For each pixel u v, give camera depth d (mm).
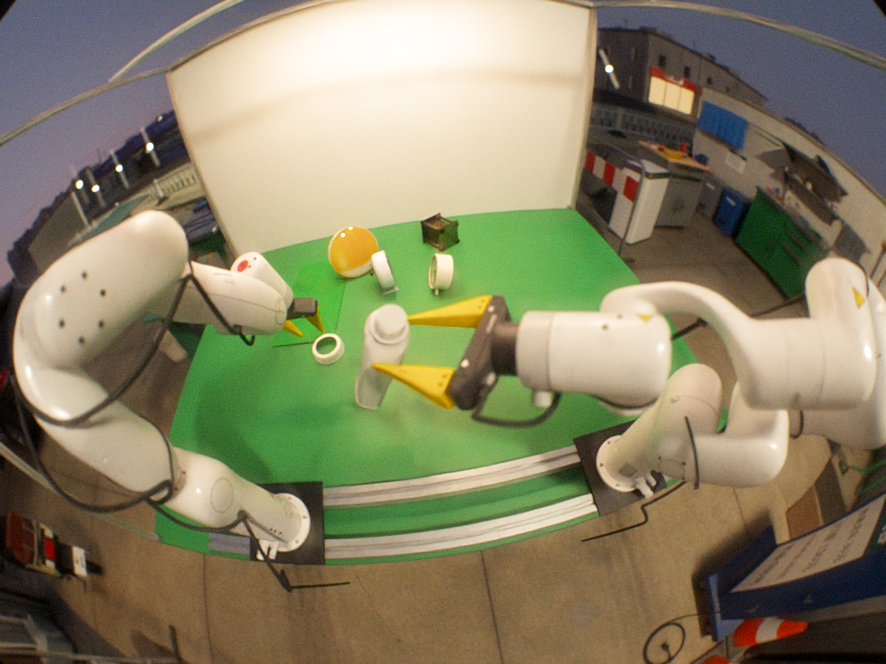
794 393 141
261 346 894
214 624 821
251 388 792
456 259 1110
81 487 1124
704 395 311
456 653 864
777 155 1737
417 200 1245
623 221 2554
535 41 759
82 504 107
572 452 598
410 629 947
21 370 78
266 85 741
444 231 1080
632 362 214
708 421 289
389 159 1084
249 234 1188
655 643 717
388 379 427
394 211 1266
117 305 151
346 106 888
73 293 103
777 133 1564
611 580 1002
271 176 1022
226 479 325
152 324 2339
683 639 670
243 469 634
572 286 988
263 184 1037
